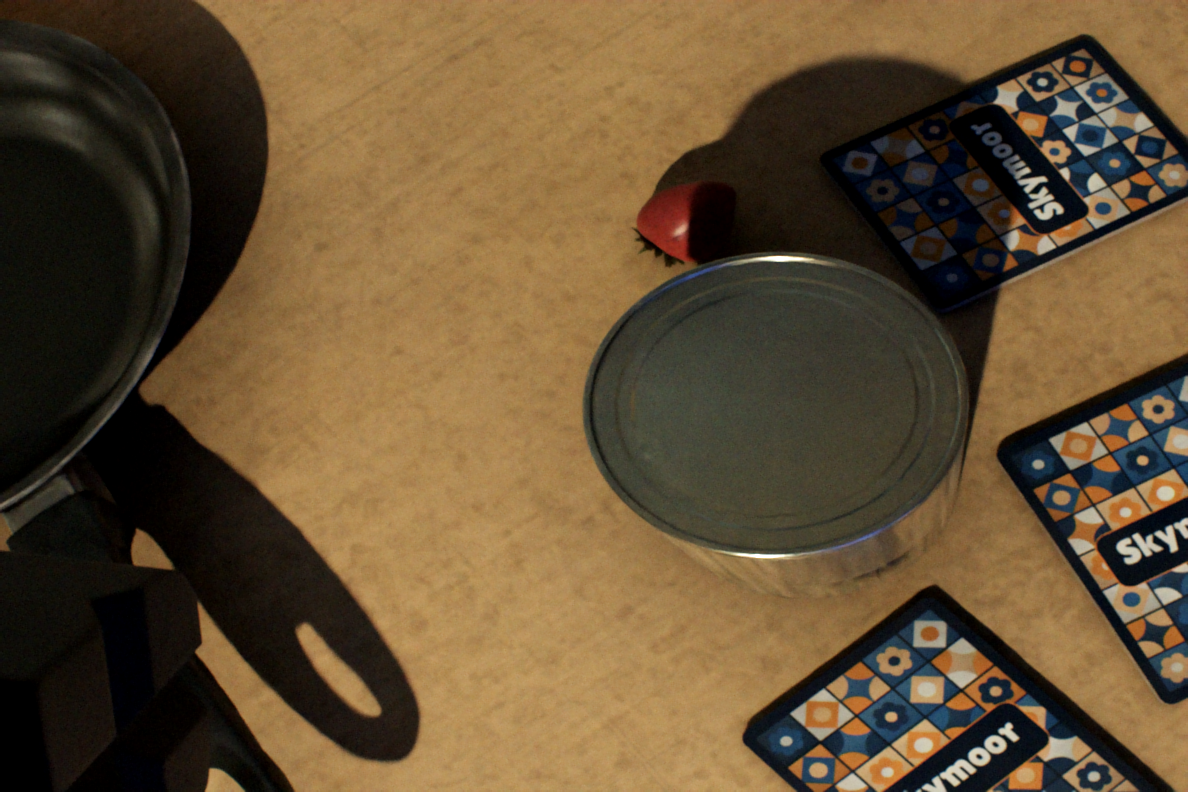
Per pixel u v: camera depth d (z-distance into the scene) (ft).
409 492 1.344
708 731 1.225
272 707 1.305
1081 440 1.226
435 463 1.348
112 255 1.473
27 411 1.437
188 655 0.236
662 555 1.281
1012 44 1.366
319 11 1.533
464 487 1.335
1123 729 1.157
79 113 1.503
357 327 1.406
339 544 1.341
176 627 0.230
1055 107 1.323
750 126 1.391
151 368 1.437
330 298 1.421
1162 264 1.272
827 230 1.344
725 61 1.418
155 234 1.448
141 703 0.220
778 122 1.387
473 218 1.417
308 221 1.453
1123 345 1.257
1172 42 1.335
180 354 1.435
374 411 1.375
